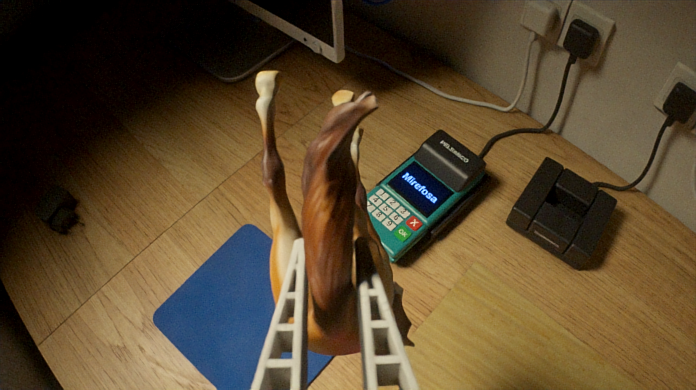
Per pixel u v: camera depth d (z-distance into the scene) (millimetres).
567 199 558
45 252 571
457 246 563
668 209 586
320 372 490
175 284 546
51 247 575
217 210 599
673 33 429
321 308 166
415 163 583
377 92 697
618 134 579
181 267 558
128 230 586
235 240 571
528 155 630
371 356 141
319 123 669
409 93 695
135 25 817
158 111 694
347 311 174
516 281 536
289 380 144
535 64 611
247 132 664
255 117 679
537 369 478
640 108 527
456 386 474
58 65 773
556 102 627
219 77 712
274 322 152
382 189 566
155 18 823
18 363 454
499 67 663
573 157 627
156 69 745
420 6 691
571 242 517
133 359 498
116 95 719
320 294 162
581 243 512
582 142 638
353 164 164
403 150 640
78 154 657
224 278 545
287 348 157
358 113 145
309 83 711
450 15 662
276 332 149
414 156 588
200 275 548
